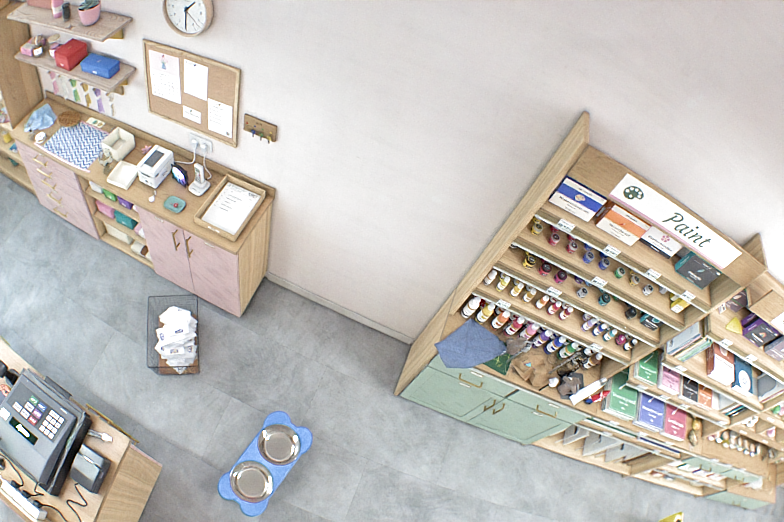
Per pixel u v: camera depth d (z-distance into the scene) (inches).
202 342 112.15
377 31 61.08
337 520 99.04
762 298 56.95
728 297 65.46
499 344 95.48
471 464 115.13
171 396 102.60
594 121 60.87
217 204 92.24
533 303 89.36
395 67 65.19
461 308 98.07
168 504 88.81
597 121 60.67
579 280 81.78
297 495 99.71
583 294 79.75
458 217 85.69
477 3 53.16
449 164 76.73
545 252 73.75
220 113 82.56
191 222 88.82
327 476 104.19
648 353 84.79
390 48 62.80
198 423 101.49
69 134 90.36
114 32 65.79
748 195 57.93
